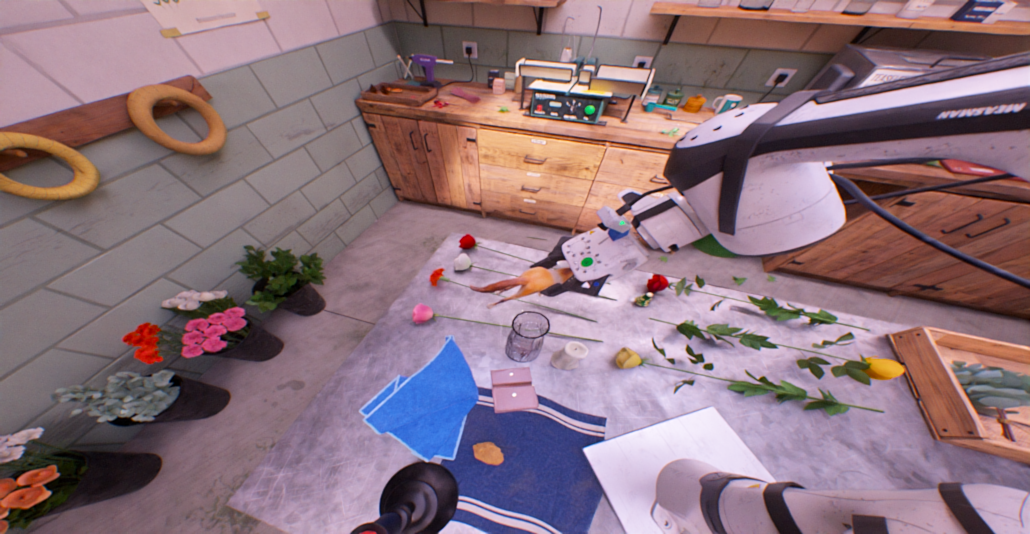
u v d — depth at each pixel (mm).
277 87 1299
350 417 588
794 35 1314
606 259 411
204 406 1270
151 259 1128
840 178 263
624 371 654
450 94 1732
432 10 1618
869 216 1416
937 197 1256
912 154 153
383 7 1627
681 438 555
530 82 1803
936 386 596
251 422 1346
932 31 1196
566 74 1359
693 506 424
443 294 787
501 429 576
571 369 656
